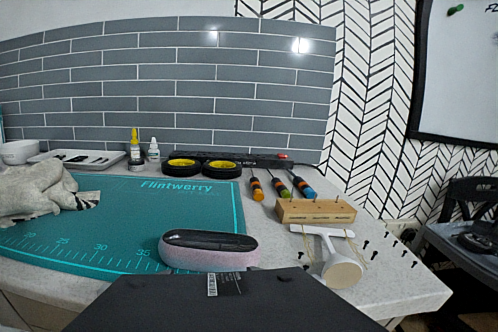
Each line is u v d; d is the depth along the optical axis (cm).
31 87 58.0
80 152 62.0
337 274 18.1
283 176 51.5
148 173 50.1
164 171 48.9
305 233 26.6
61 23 51.4
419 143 58.8
